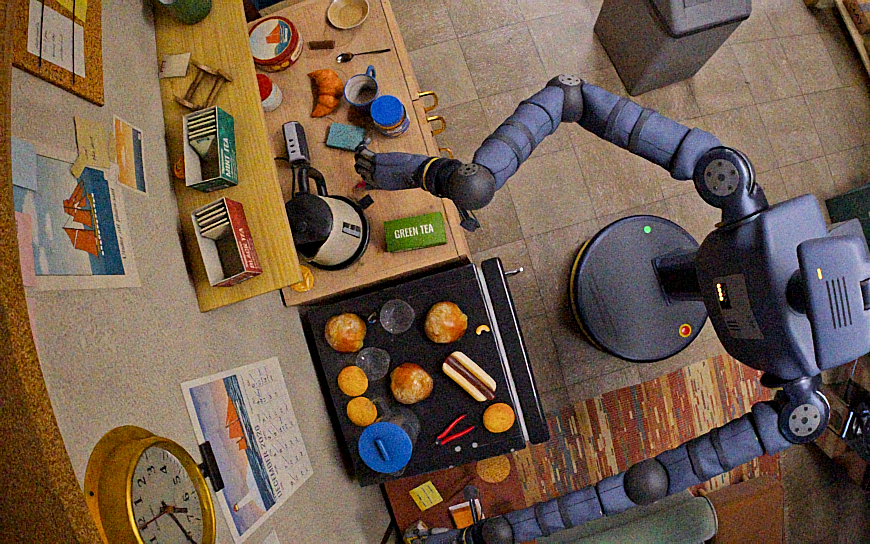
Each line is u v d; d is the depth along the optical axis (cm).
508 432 132.3
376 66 131.3
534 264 215.4
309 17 133.6
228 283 87.6
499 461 157.4
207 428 81.8
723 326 95.5
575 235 214.0
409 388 128.6
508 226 216.7
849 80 200.0
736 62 207.2
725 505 174.9
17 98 52.3
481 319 133.5
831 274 56.8
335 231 111.7
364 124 131.3
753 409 85.8
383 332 135.9
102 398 59.2
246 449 92.2
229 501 80.2
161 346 76.6
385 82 131.0
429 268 140.1
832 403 173.8
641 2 159.0
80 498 19.3
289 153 125.8
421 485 159.6
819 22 201.8
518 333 133.0
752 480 184.5
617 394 210.6
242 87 91.9
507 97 217.7
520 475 213.8
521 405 132.9
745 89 206.7
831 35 201.0
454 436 132.4
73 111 64.9
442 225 122.0
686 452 90.6
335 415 148.1
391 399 135.4
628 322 185.8
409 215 129.7
